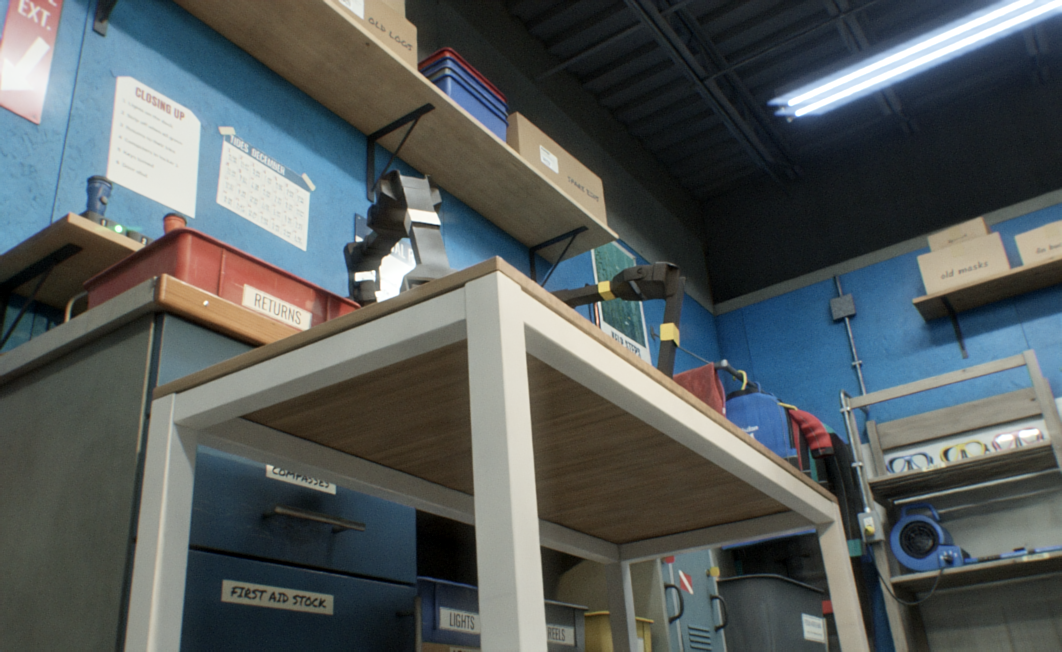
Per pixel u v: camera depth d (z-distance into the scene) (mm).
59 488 1210
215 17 2292
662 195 4905
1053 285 4034
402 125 2709
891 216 4726
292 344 964
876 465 4174
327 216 2489
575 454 1350
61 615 1117
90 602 1091
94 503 1152
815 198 4996
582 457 1365
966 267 4041
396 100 2615
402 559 1447
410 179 1411
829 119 4791
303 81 2519
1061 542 3711
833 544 1676
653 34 3697
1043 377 3941
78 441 1220
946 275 4077
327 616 1285
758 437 3851
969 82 4586
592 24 4046
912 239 4470
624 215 4287
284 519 1272
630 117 4697
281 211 2341
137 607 959
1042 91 4491
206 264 1332
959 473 3752
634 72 4394
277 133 2419
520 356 833
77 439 1223
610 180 4270
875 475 4205
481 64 3519
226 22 2309
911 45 3410
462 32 3466
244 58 2397
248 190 2264
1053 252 3869
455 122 2720
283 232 2324
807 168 5105
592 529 1777
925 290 4345
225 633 1140
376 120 2687
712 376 3890
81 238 1534
